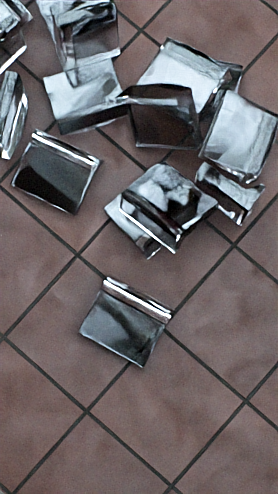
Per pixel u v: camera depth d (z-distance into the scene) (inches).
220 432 58.41
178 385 58.86
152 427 58.49
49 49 62.13
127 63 61.95
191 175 60.81
